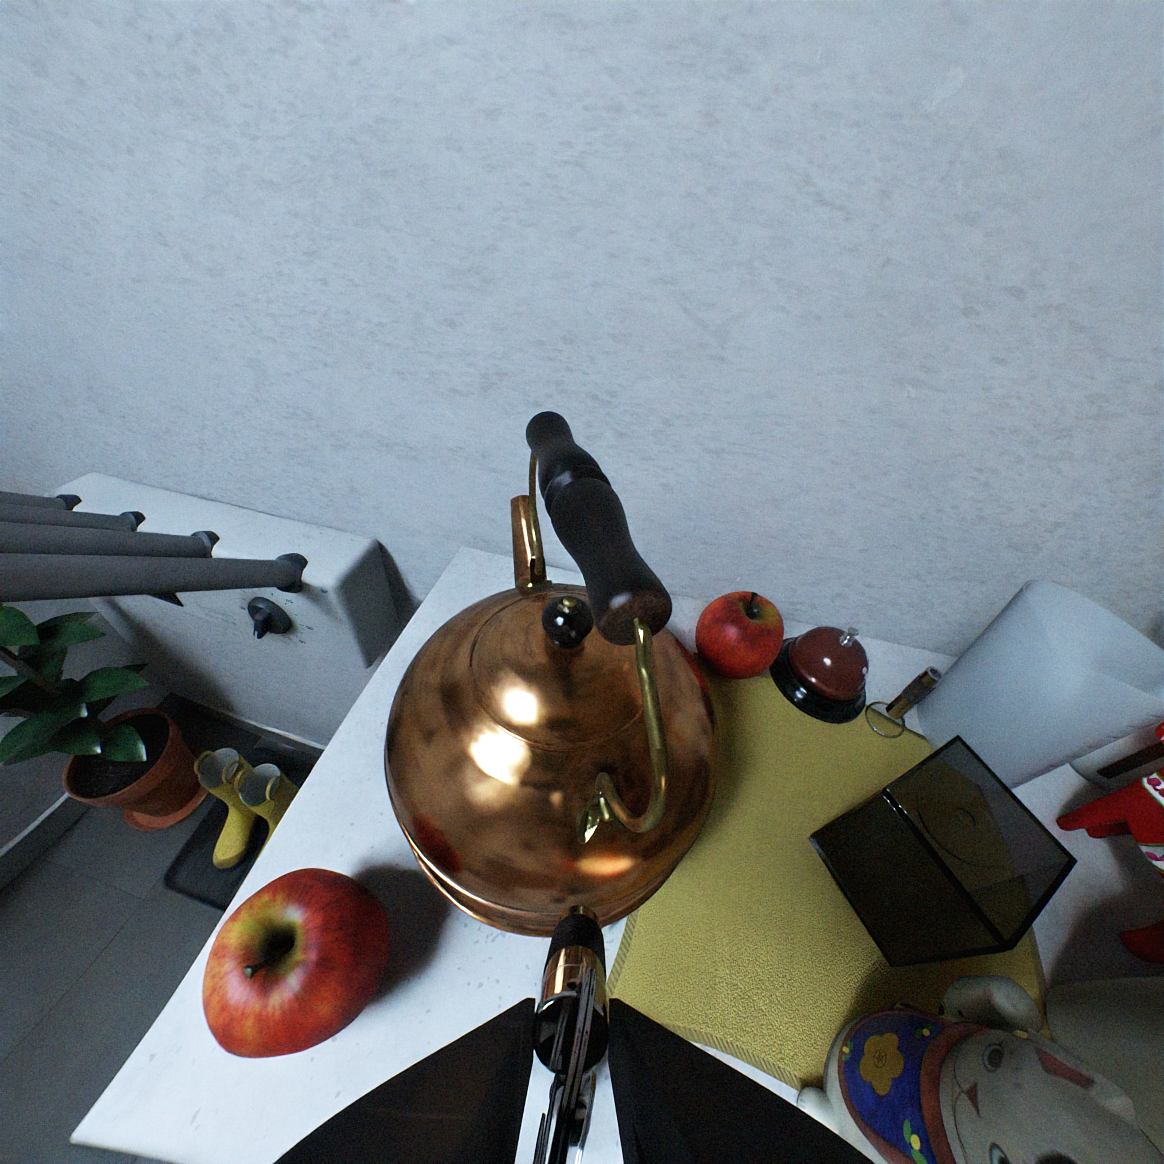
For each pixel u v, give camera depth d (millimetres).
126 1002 589
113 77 215
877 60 165
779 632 292
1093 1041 153
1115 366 220
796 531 348
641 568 97
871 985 179
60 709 553
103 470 464
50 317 332
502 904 152
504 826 146
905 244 211
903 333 240
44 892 668
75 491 423
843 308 240
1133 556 294
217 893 721
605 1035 55
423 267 267
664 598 93
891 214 203
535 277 261
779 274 235
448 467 370
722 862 220
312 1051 139
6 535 227
